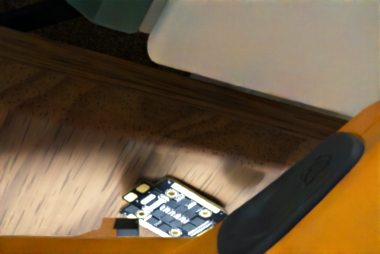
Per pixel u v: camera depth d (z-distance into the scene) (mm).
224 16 190
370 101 220
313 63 206
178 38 195
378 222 110
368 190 110
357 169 111
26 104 269
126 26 204
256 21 192
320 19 193
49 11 1043
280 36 197
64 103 277
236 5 188
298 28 195
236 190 314
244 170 304
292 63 205
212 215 318
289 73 208
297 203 116
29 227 326
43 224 325
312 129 431
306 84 212
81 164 293
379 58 206
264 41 198
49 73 284
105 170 297
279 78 210
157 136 287
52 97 276
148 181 304
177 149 290
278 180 130
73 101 279
